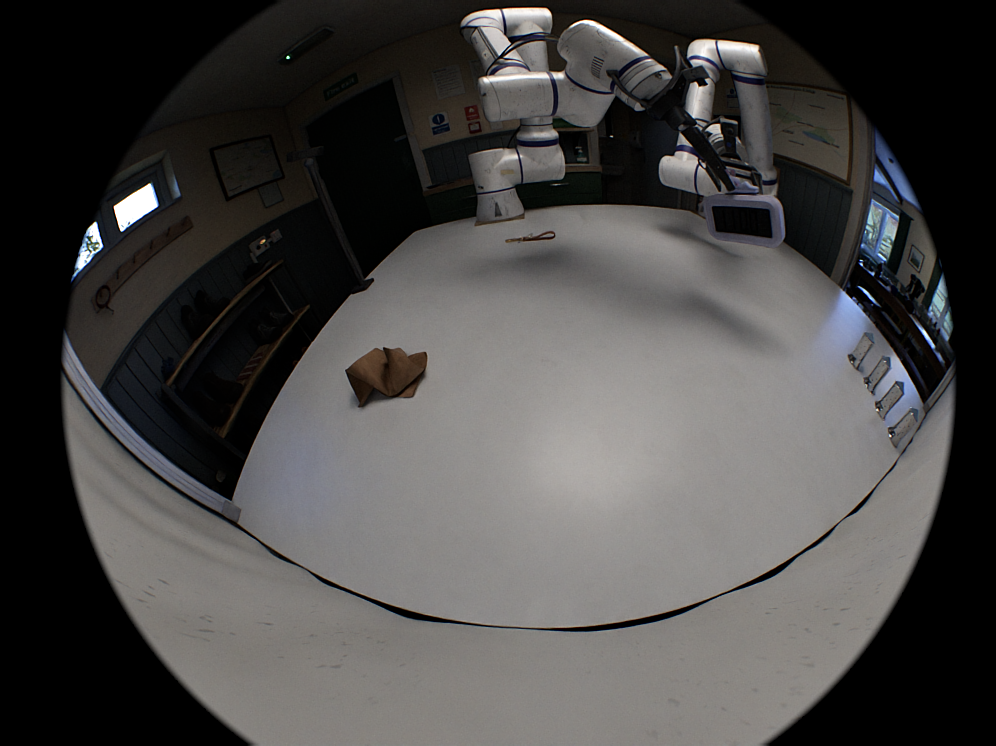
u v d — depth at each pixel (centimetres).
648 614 13.0
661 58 56.1
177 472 13.4
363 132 116.6
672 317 35.7
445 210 145.8
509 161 70.3
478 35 20.1
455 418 29.9
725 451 20.6
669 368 29.3
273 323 119.1
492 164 70.4
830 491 11.6
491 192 79.0
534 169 73.0
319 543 20.5
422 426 29.8
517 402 30.0
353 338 47.3
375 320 50.3
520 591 16.7
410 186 162.5
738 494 17.2
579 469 23.4
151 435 32.9
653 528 18.1
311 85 61.8
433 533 21.2
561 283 46.7
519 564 18.4
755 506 15.7
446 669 6.4
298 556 19.1
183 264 48.6
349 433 30.8
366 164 140.0
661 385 27.9
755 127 25.0
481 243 71.0
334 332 51.6
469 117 121.0
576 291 44.0
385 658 6.1
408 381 33.5
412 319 47.0
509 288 48.2
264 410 119.1
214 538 9.4
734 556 13.6
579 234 65.6
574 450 24.8
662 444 23.2
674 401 26.1
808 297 34.8
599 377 30.4
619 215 78.7
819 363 22.8
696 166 38.1
